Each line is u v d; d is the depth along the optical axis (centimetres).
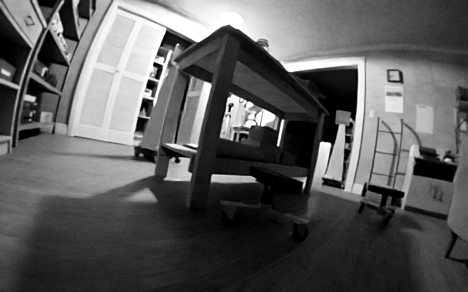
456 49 85.9
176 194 85.9
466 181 26.9
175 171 140.8
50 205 34.2
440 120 123.2
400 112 170.7
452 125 108.0
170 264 34.0
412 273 28.7
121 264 28.1
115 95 203.7
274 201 111.6
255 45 78.2
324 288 31.2
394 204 154.1
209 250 44.3
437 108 126.5
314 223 79.2
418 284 22.4
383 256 43.9
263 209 65.7
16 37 30.8
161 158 111.2
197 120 256.4
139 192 74.0
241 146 101.1
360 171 208.7
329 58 262.6
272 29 252.6
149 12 202.7
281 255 47.2
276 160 141.3
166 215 59.6
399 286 25.1
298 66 309.2
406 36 140.1
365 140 208.9
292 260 44.6
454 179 83.4
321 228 73.0
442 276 19.8
